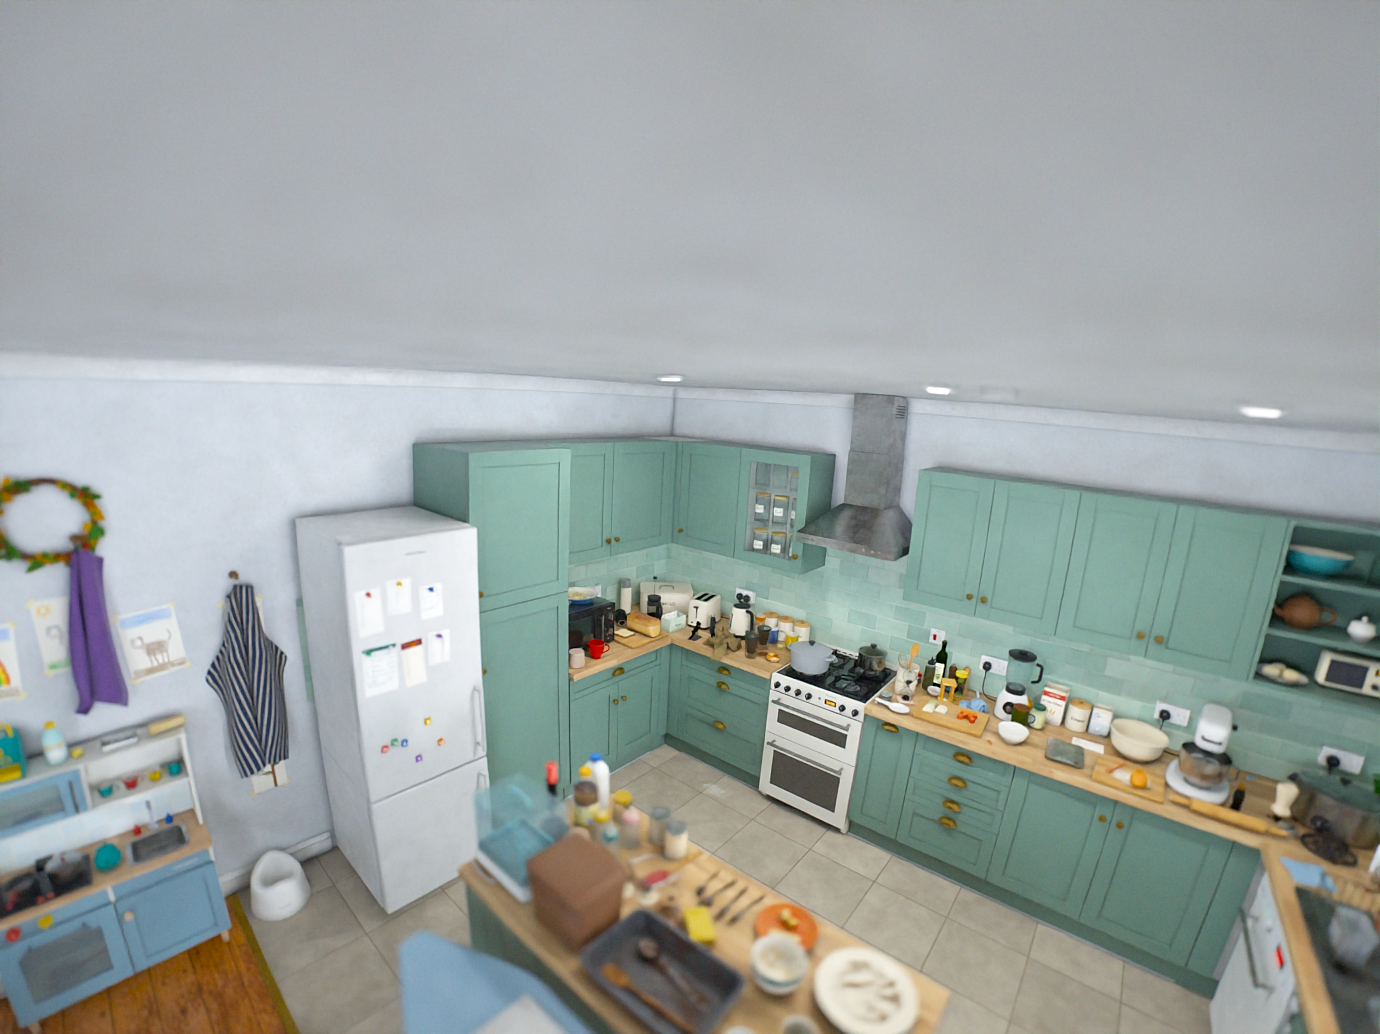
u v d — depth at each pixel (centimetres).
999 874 270.7
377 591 226.4
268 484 244.7
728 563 431.8
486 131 25.2
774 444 396.0
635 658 372.6
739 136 25.1
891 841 315.2
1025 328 68.0
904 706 304.8
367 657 226.8
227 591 237.7
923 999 141.0
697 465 398.9
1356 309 40.1
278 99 21.6
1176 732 261.2
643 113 23.3
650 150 27.1
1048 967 239.2
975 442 312.5
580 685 339.7
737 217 37.0
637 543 393.4
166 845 217.4
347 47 18.2
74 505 191.3
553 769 192.3
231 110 22.2
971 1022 214.7
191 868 233.2
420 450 290.4
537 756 322.0
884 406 318.9
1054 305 53.4
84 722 201.7
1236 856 205.9
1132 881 232.3
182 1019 191.5
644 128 24.7
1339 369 68.3
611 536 373.8
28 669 186.4
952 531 296.0
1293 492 223.7
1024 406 286.5
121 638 208.5
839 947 158.0
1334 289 36.0
